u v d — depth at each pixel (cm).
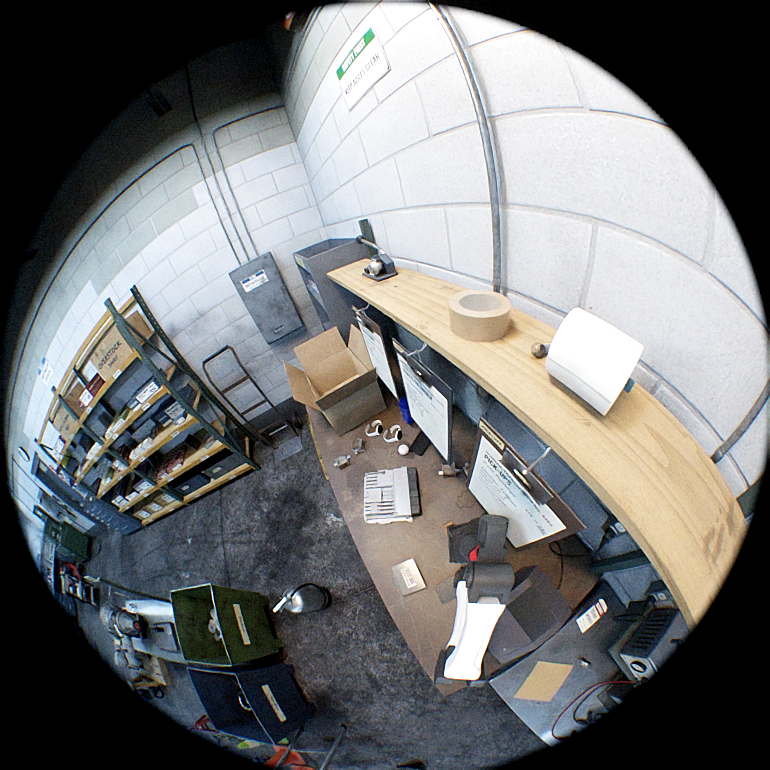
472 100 16.0
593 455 18.3
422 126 31.2
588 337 18.6
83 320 68.6
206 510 185.2
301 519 167.4
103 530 154.5
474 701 42.3
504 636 30.1
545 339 33.1
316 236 153.2
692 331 10.6
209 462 202.1
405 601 53.7
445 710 41.2
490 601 24.1
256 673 49.2
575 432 21.0
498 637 30.7
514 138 19.2
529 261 36.3
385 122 37.4
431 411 53.1
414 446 91.8
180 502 180.9
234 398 200.9
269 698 35.7
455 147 30.4
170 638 45.8
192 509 187.8
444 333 40.2
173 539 159.2
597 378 18.0
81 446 90.5
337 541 149.9
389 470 86.1
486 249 44.8
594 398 19.3
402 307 51.4
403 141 39.6
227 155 77.4
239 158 84.0
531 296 40.9
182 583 120.8
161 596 102.6
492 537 31.5
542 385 27.0
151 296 108.4
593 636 22.7
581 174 15.1
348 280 78.9
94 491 110.4
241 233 123.9
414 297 54.1
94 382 84.1
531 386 27.4
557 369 23.3
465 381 87.5
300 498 181.8
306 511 172.1
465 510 71.2
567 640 27.3
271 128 77.4
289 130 84.5
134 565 123.6
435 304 49.1
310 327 200.3
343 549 144.7
